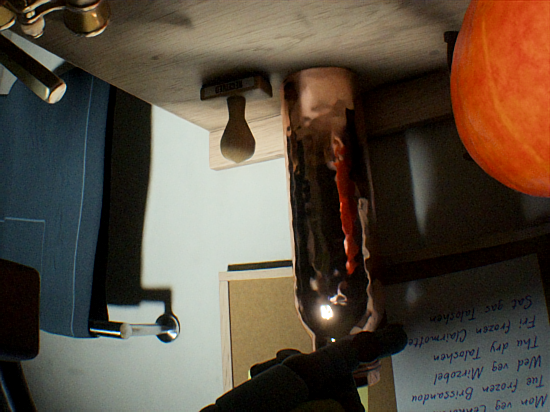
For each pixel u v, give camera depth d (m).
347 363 0.192
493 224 0.375
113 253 0.575
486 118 0.200
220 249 0.502
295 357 0.189
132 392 0.473
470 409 0.301
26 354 0.093
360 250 0.342
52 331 0.462
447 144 0.427
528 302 0.319
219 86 0.428
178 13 0.336
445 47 0.402
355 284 0.328
